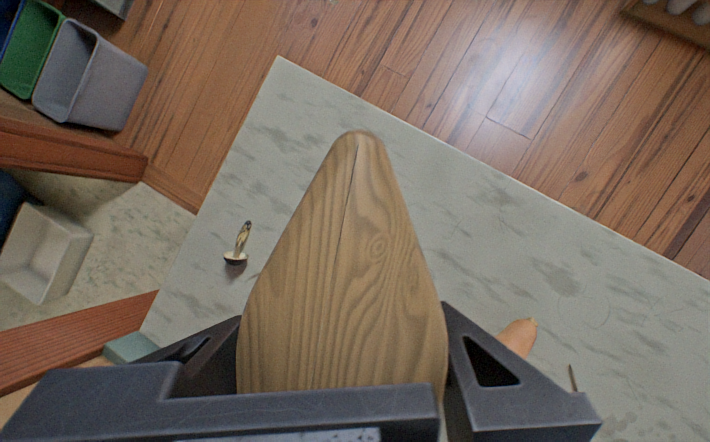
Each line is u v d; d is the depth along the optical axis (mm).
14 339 428
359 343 96
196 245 524
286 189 493
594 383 420
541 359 431
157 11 1549
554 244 425
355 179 86
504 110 1271
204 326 524
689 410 401
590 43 1210
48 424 68
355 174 86
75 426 67
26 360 412
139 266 1601
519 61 1257
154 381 74
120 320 552
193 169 1533
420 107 1331
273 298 95
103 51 1332
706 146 1150
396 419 64
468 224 445
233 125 1489
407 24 1333
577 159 1228
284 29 1433
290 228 91
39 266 1713
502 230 437
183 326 532
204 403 69
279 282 94
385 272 91
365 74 1370
